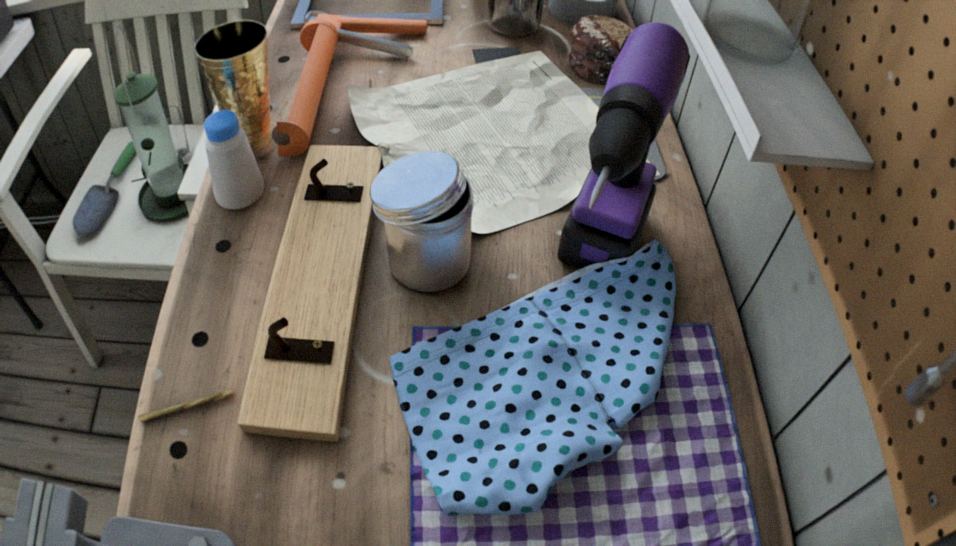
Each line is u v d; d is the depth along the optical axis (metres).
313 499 0.502
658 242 0.643
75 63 1.252
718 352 0.622
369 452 0.536
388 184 0.594
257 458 0.520
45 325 1.539
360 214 0.684
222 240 0.672
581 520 0.506
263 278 0.645
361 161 0.737
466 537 0.492
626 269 0.647
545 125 0.822
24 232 1.123
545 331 0.610
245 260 0.658
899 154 0.358
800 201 0.493
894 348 0.362
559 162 0.779
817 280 0.506
